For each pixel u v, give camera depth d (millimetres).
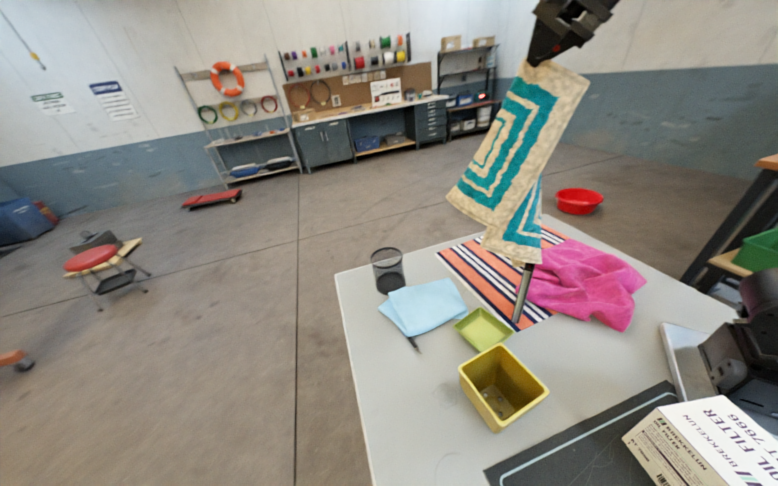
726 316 470
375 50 4606
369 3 4239
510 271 640
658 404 371
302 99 4668
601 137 3724
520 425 375
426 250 766
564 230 756
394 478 345
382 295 635
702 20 2544
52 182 4297
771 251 1055
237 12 3860
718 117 2611
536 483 320
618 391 394
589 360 438
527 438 361
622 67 3265
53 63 3610
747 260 1133
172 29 3762
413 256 750
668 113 2964
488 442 363
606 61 3415
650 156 3233
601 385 404
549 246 700
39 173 4189
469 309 562
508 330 490
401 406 418
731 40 2411
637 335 463
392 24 4476
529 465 335
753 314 296
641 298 526
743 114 2457
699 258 1266
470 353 477
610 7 241
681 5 2650
